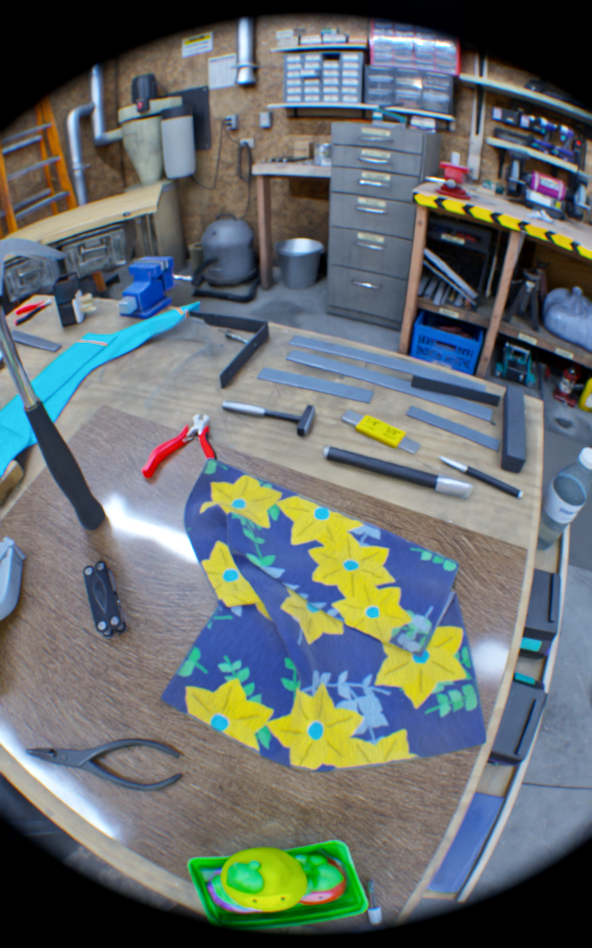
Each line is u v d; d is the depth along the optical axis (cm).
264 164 181.9
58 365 61.8
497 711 29.9
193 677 32.4
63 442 34.2
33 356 66.3
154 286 71.0
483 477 46.3
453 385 55.1
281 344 64.5
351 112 169.0
